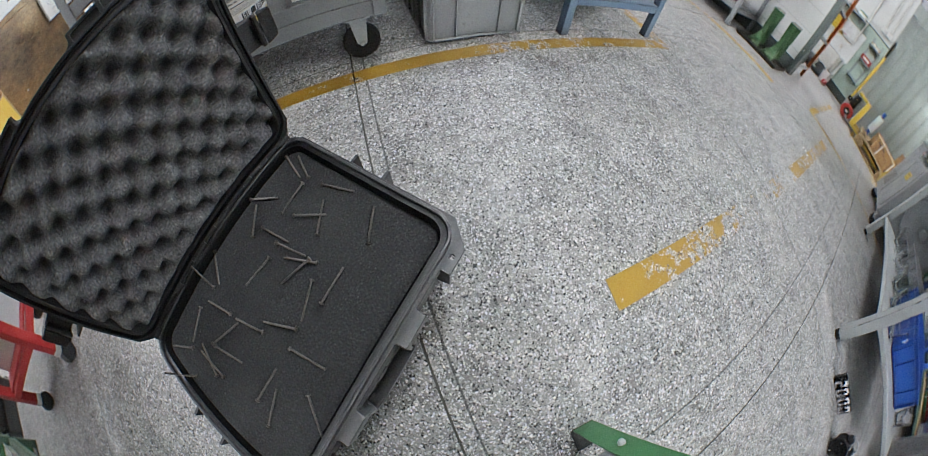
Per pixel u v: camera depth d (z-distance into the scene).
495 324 0.435
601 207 0.529
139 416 0.266
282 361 0.280
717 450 0.336
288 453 0.235
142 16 0.108
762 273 0.494
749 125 0.725
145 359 0.325
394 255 0.344
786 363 0.400
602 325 0.441
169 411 0.297
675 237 0.515
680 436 0.357
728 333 0.436
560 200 0.529
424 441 0.356
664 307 0.456
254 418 0.246
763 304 0.462
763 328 0.439
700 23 1.079
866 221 0.673
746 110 0.764
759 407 0.364
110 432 0.210
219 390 0.251
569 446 0.360
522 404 0.387
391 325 0.301
